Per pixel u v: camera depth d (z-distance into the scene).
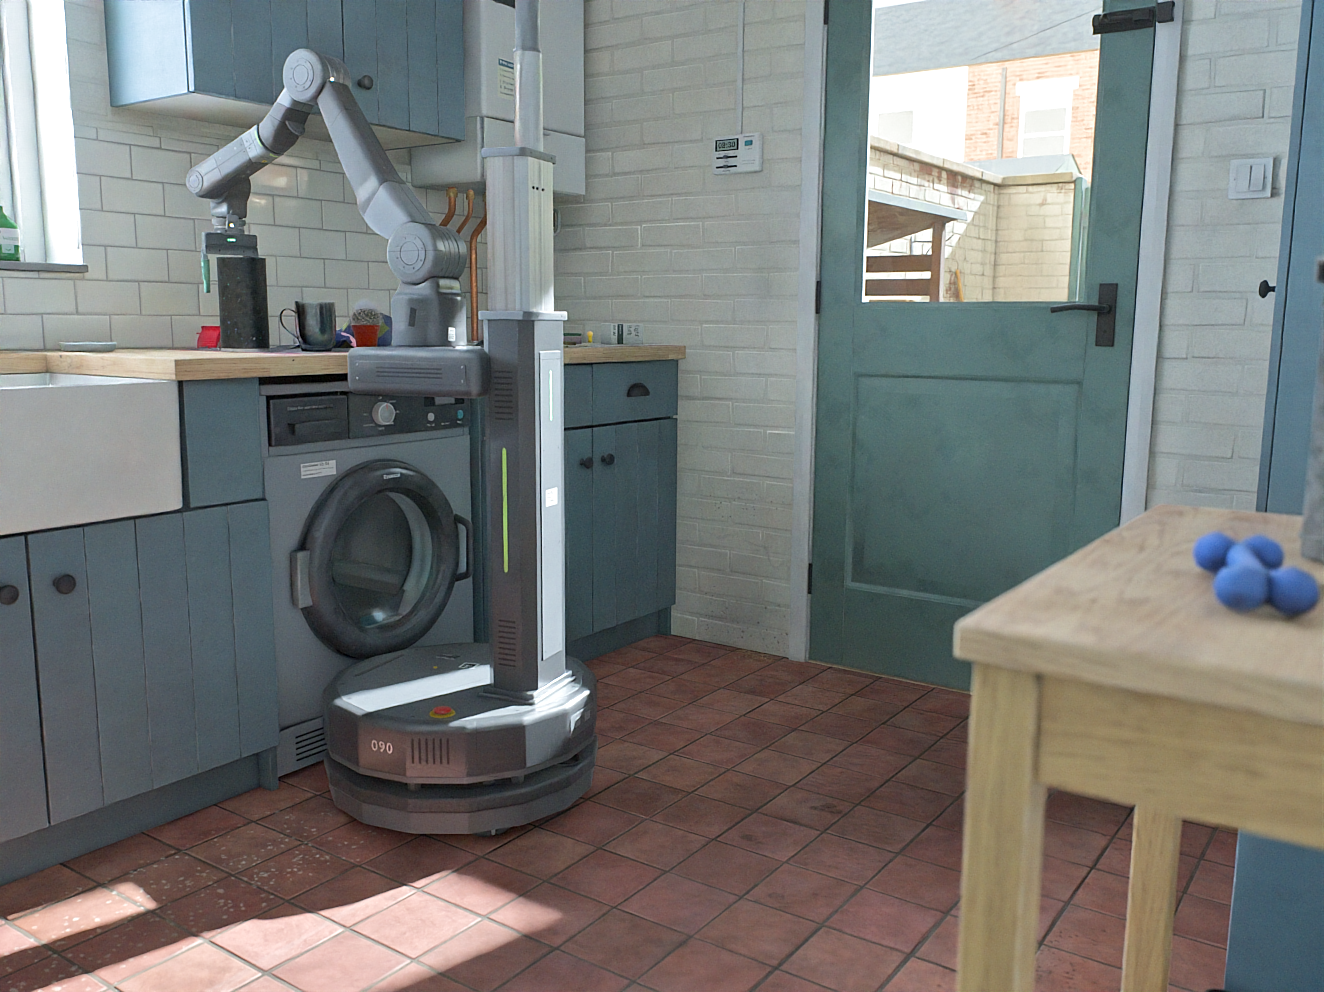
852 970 1.736
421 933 1.831
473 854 2.101
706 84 3.257
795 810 2.301
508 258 2.083
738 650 3.411
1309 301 2.013
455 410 2.722
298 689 2.426
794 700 2.967
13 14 2.491
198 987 1.679
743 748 2.631
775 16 3.107
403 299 2.178
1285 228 2.022
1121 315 2.688
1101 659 0.659
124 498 2.012
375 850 2.115
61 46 2.456
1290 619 0.720
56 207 2.550
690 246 3.359
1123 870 2.059
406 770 2.080
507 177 2.060
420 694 2.230
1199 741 0.650
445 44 2.908
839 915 1.895
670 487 3.452
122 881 1.994
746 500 3.358
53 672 1.949
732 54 3.199
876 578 3.152
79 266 2.484
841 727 2.771
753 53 3.161
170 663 2.130
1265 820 0.635
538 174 2.097
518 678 2.189
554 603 2.236
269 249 2.901
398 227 2.180
